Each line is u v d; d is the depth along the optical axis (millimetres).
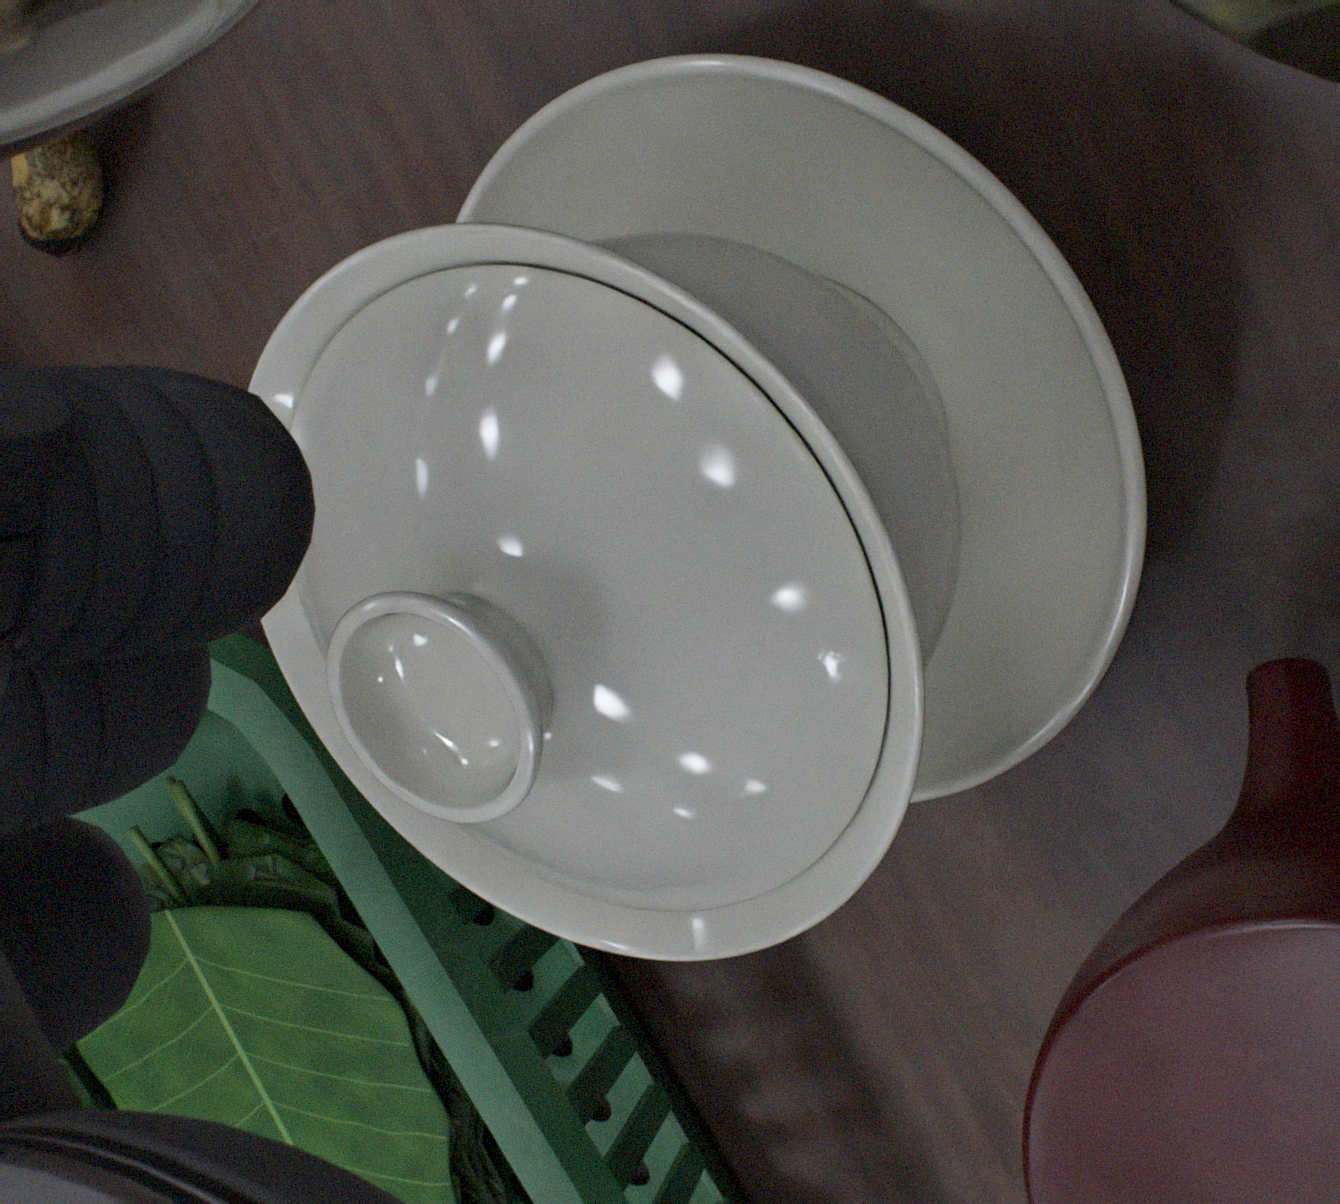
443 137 386
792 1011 429
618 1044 433
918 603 305
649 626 288
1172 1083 298
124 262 433
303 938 442
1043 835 385
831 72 346
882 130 320
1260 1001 286
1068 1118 309
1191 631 355
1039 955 395
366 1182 67
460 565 296
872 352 311
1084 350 319
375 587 306
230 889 465
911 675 286
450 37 377
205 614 149
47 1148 62
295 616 339
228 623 152
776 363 293
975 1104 416
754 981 430
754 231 349
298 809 386
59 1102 76
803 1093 436
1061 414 331
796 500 284
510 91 376
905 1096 424
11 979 82
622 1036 435
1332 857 285
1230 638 353
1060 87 330
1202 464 343
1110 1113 305
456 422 294
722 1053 442
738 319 297
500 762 296
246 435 150
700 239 317
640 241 314
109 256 435
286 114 400
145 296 434
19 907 193
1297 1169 294
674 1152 455
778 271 313
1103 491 328
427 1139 449
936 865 398
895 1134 429
